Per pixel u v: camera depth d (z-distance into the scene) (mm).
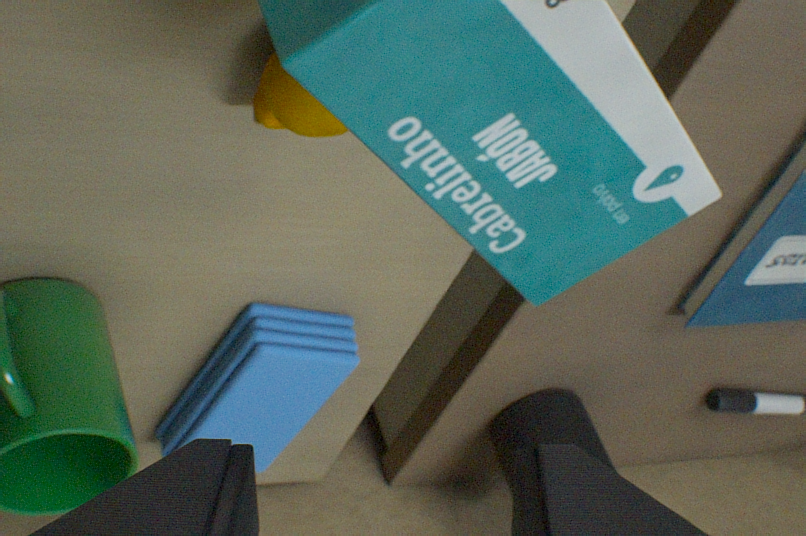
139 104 534
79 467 616
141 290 636
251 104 556
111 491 99
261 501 856
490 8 285
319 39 277
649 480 1023
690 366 909
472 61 298
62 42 493
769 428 1059
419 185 329
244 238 629
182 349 688
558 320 793
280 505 860
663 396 934
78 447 622
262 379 681
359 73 289
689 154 357
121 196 576
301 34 280
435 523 905
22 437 542
